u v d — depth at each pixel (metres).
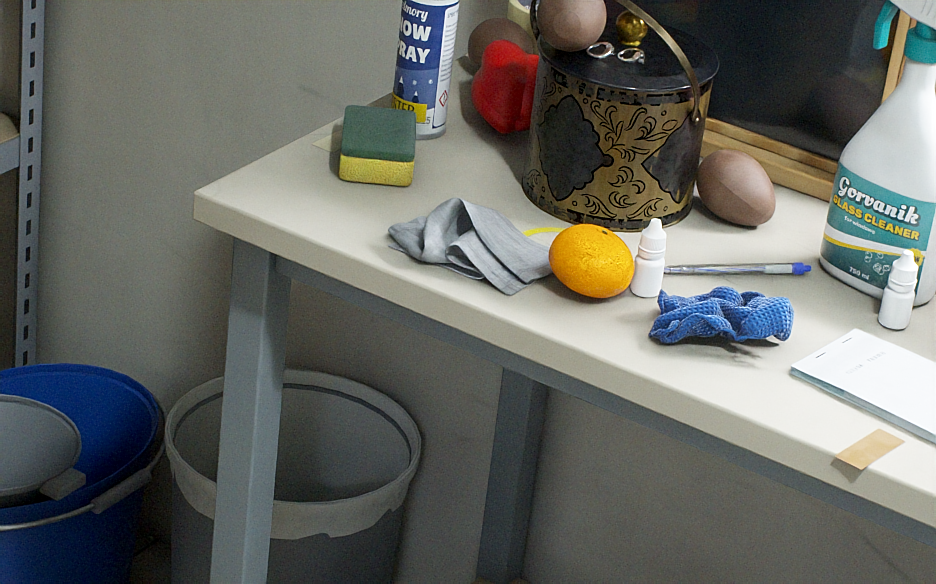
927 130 2.007
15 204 3.154
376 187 2.158
